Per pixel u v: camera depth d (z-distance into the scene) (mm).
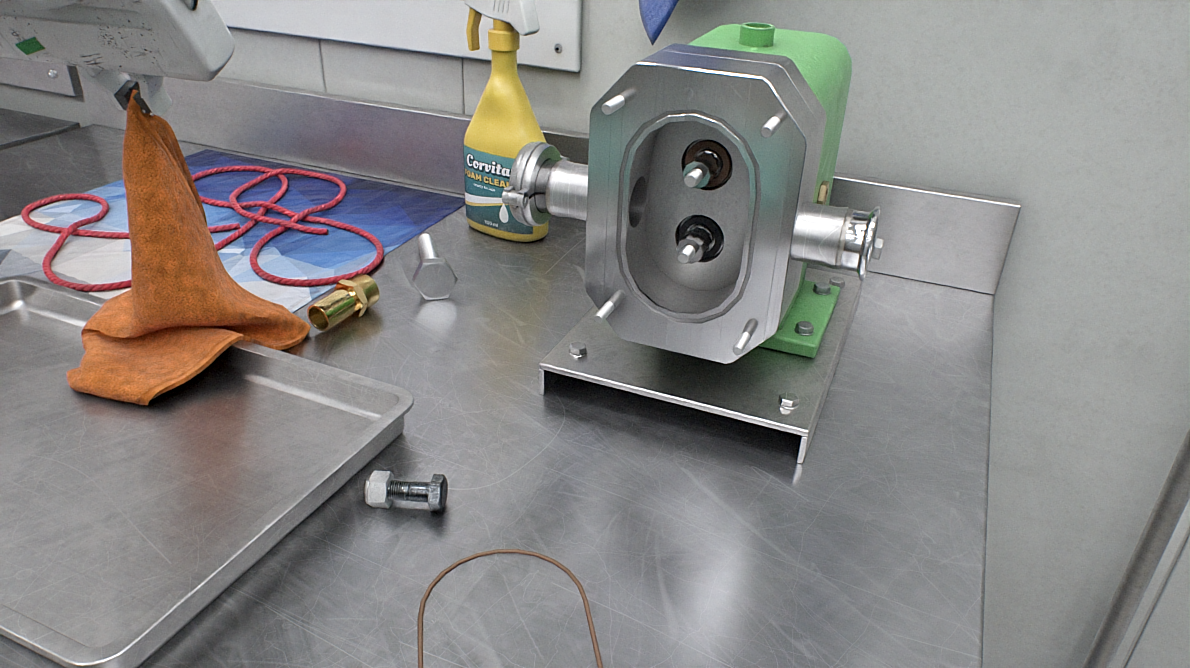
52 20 590
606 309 649
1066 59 812
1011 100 845
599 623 508
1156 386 910
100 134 1287
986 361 790
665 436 672
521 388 724
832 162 756
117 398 672
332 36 1102
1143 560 931
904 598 533
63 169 1150
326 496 587
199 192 1091
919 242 918
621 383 681
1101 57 800
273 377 708
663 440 667
